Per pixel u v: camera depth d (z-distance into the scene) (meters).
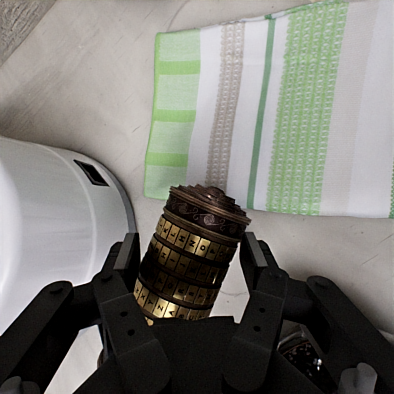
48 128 0.360
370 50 0.243
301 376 0.099
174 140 0.287
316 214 0.249
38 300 0.124
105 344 0.122
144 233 0.309
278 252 0.266
